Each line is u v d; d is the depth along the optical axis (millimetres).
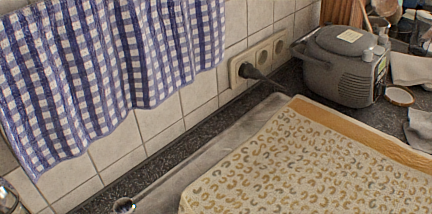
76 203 490
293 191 499
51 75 323
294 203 480
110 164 519
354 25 796
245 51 665
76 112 374
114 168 528
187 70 485
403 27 1007
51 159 371
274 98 712
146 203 498
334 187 497
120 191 522
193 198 498
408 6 1174
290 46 688
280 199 489
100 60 364
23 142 331
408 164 510
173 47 453
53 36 317
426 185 471
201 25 473
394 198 461
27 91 314
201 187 514
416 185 475
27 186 406
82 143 390
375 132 583
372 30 817
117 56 390
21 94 310
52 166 377
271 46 732
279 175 526
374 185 489
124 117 440
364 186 490
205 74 610
